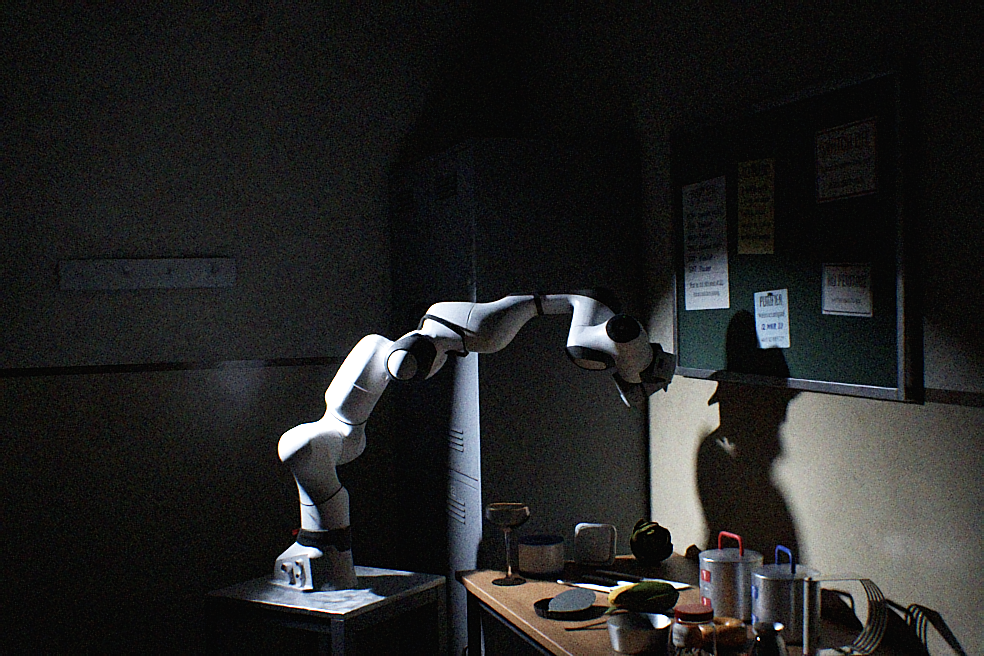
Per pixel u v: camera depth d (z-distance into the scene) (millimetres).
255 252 3769
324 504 2826
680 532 3033
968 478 2025
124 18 3627
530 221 3081
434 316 2700
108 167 3625
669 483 3082
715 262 2781
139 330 3666
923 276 2116
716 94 2785
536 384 3098
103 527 3648
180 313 3702
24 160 3550
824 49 2374
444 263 3297
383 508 3921
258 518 3795
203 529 3742
